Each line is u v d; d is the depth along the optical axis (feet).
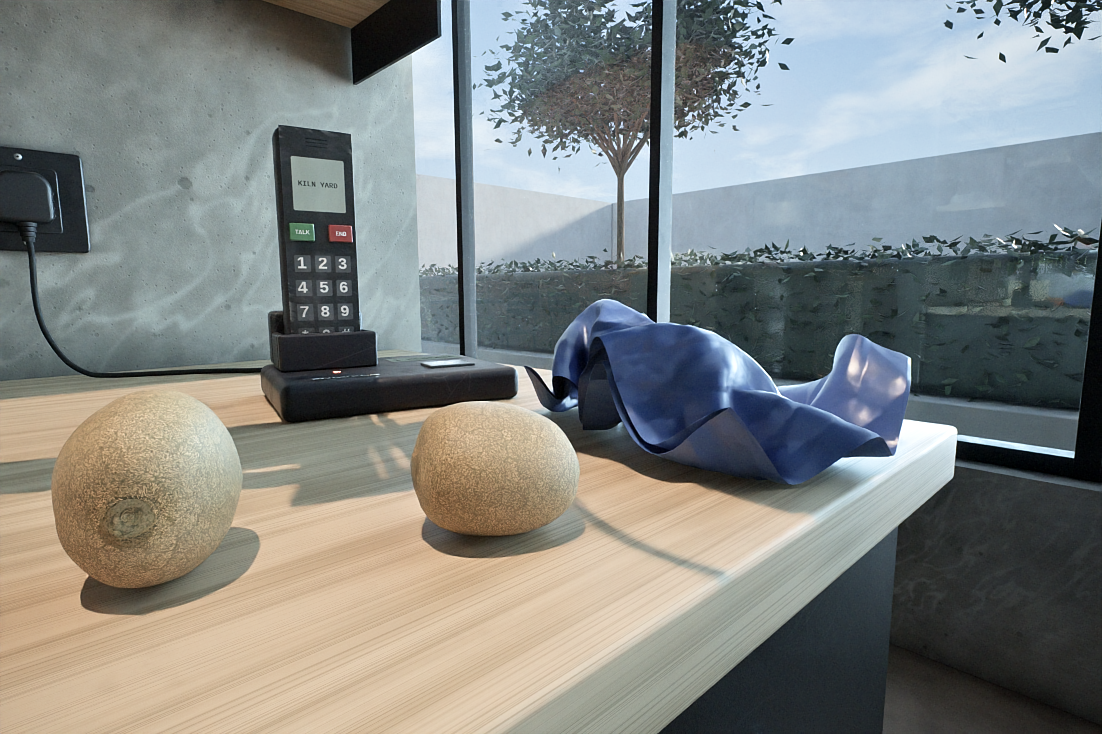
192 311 1.924
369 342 1.301
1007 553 3.900
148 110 1.794
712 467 0.732
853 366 0.860
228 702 0.344
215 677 0.367
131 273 1.802
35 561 0.526
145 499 0.428
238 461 0.531
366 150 2.279
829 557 0.653
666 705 0.445
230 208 1.973
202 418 0.483
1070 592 3.682
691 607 0.459
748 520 0.611
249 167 2.001
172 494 0.438
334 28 2.154
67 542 0.426
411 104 2.392
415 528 0.595
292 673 0.370
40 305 1.664
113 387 1.490
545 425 0.560
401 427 1.037
